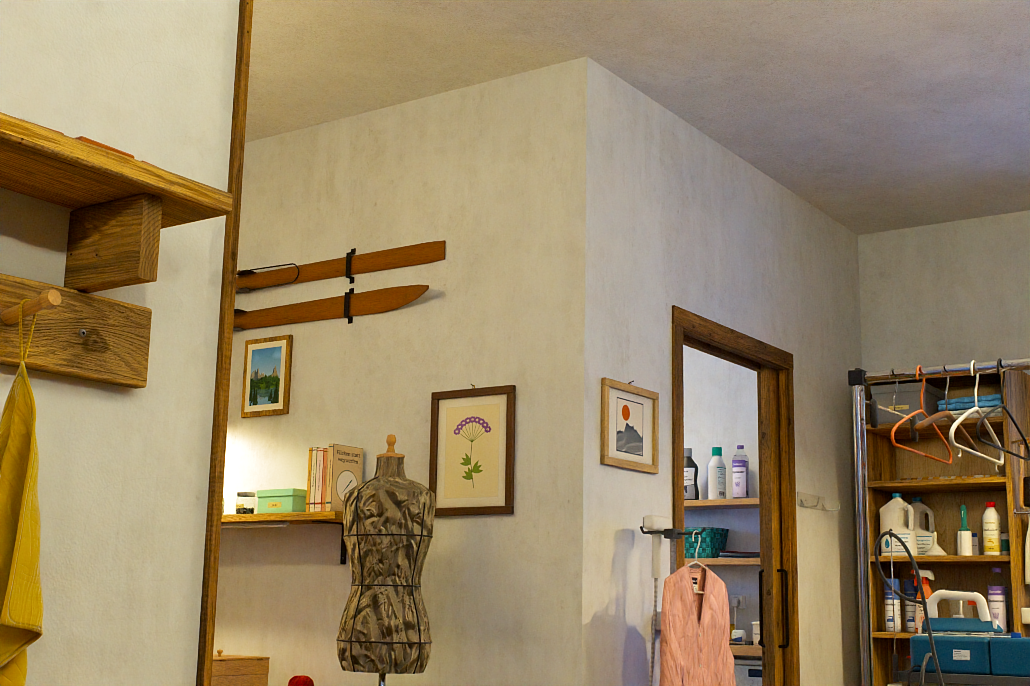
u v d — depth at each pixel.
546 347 4.312
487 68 4.538
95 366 1.411
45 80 1.420
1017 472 5.509
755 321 5.348
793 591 5.378
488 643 4.243
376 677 4.477
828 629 5.670
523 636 4.172
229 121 1.639
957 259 6.148
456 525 4.396
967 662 3.982
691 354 6.856
